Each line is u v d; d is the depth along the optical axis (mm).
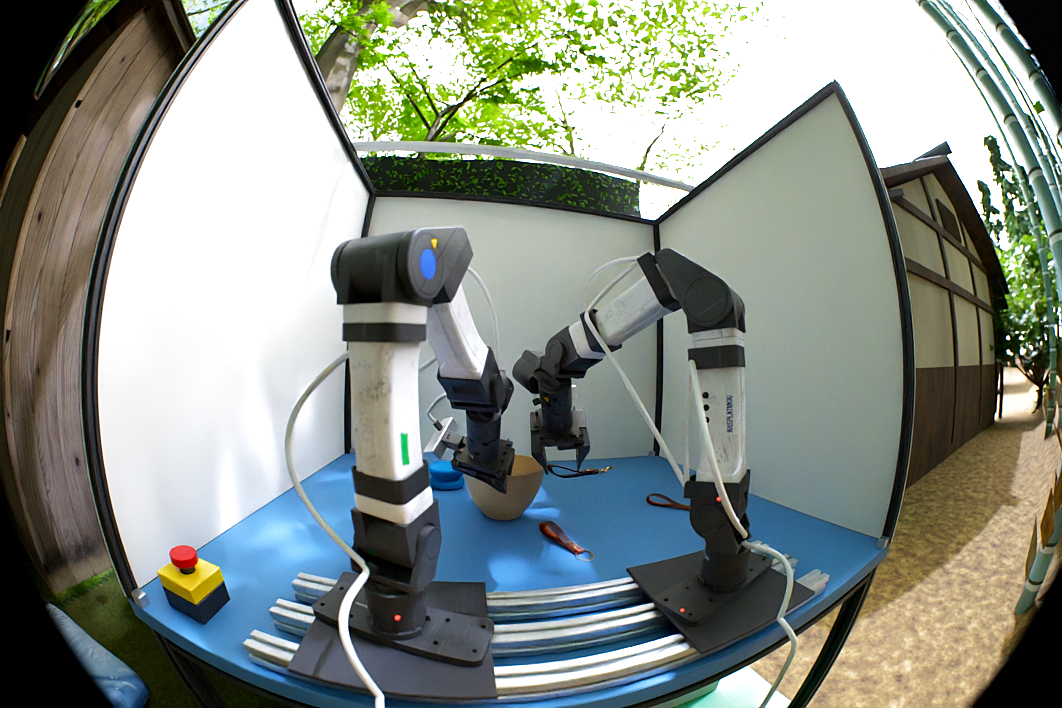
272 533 403
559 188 1545
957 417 1875
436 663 206
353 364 259
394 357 259
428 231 269
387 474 253
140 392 213
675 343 1184
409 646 215
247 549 328
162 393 257
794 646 179
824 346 566
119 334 177
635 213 1622
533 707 184
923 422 1787
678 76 2548
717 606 275
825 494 503
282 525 442
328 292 858
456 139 1989
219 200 348
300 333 704
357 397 258
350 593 193
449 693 170
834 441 510
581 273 1248
